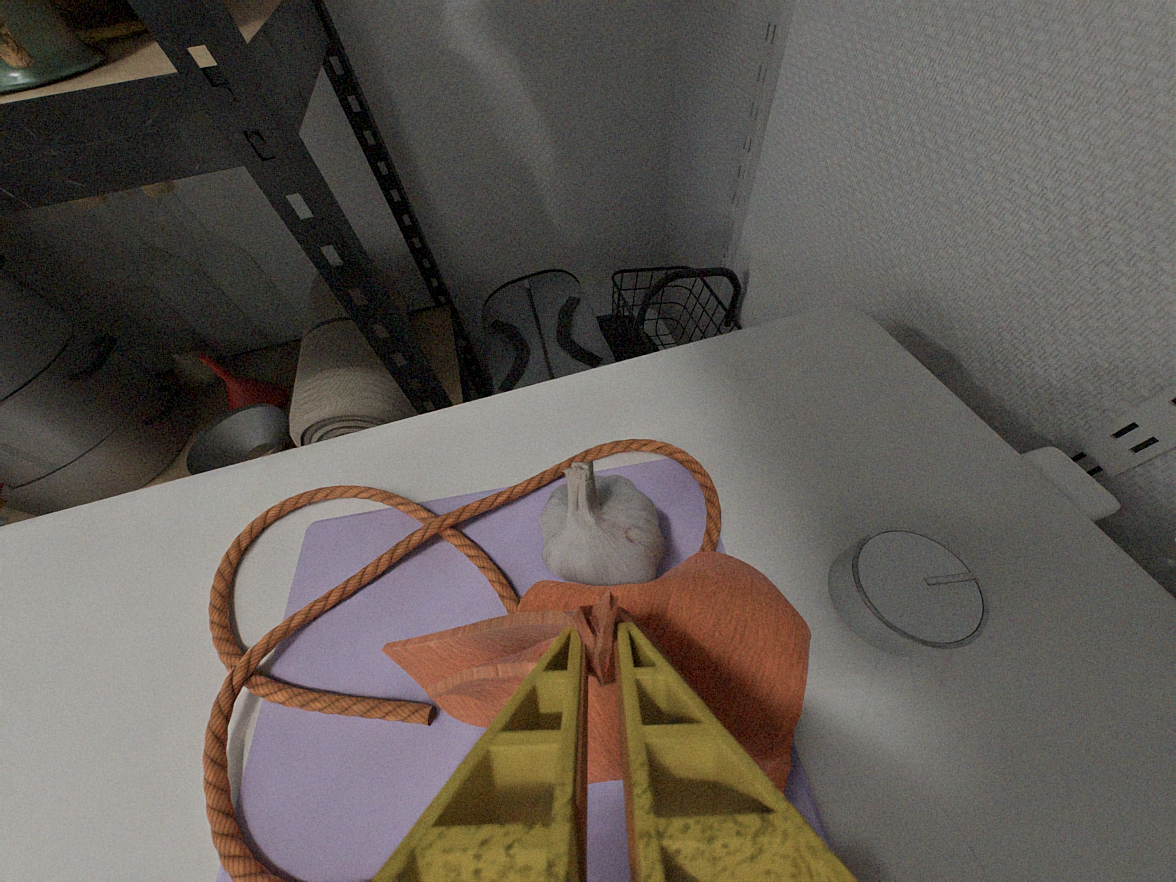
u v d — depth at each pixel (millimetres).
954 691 165
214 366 608
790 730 130
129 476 592
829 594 189
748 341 284
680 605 155
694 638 153
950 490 212
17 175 248
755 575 177
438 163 634
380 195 646
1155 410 226
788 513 212
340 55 506
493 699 137
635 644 96
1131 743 152
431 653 140
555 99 611
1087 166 234
